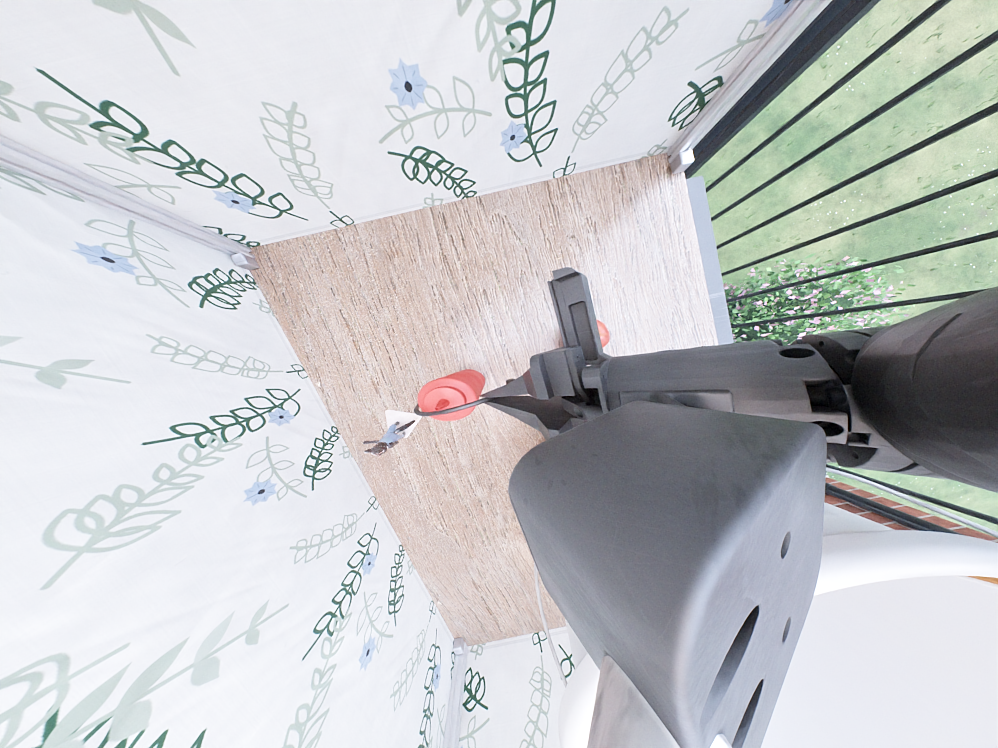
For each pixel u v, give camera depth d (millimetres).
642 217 310
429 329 329
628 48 178
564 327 105
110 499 148
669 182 303
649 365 81
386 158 223
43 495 129
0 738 102
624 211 308
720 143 568
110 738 123
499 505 384
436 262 313
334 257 308
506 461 370
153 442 174
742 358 66
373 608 298
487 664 406
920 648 148
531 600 422
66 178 171
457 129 210
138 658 138
